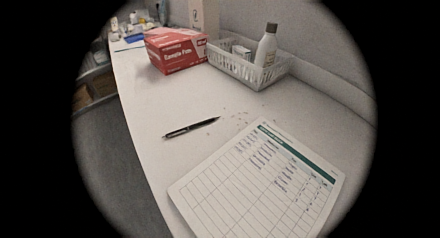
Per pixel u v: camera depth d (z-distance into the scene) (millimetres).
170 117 331
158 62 456
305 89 431
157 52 415
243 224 176
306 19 367
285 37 452
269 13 451
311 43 393
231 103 372
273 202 196
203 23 511
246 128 294
